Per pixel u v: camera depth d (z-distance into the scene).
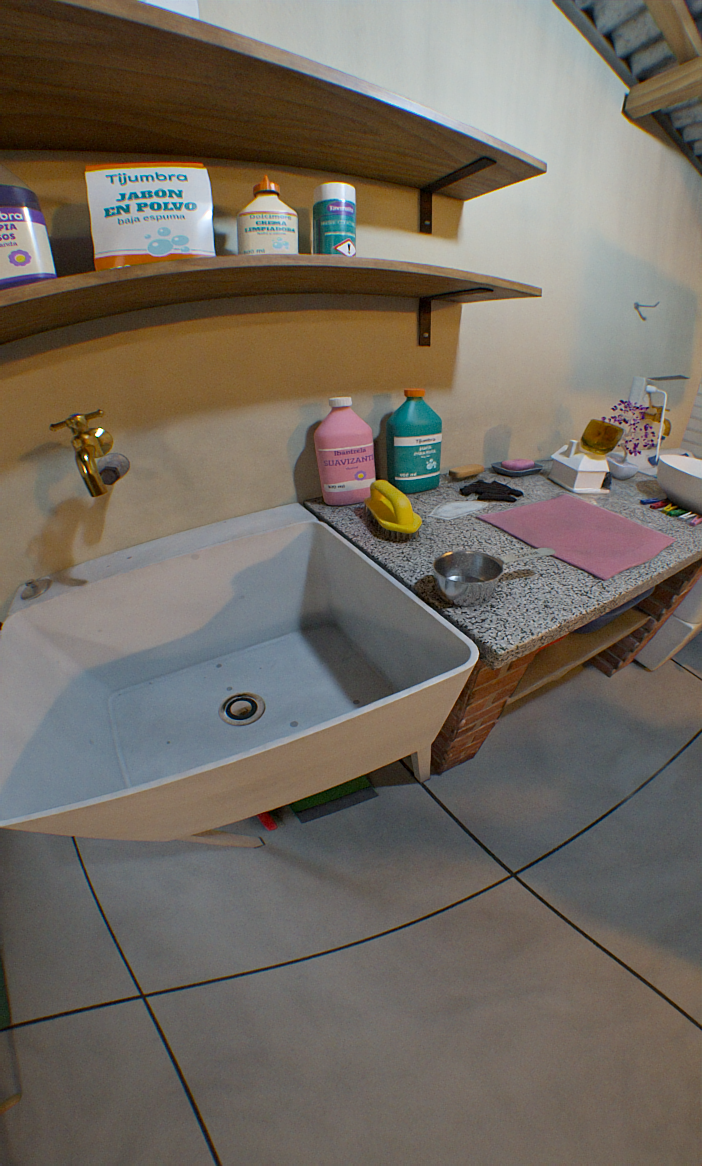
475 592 0.425
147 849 0.704
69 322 0.244
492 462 0.907
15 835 0.596
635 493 0.800
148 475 0.521
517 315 0.588
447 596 0.443
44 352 0.268
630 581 0.495
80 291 0.162
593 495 0.768
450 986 0.408
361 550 0.573
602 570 0.509
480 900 0.655
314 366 0.522
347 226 0.256
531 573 0.508
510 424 0.836
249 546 0.611
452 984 0.414
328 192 0.196
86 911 0.455
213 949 0.455
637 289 0.611
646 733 1.086
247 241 0.231
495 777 0.992
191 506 0.607
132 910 0.507
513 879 0.706
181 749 0.550
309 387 0.551
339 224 0.249
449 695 0.412
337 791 0.948
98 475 0.330
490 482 0.808
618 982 0.357
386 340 0.537
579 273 0.525
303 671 0.716
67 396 0.345
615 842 0.770
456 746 0.779
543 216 0.359
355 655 0.754
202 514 0.631
